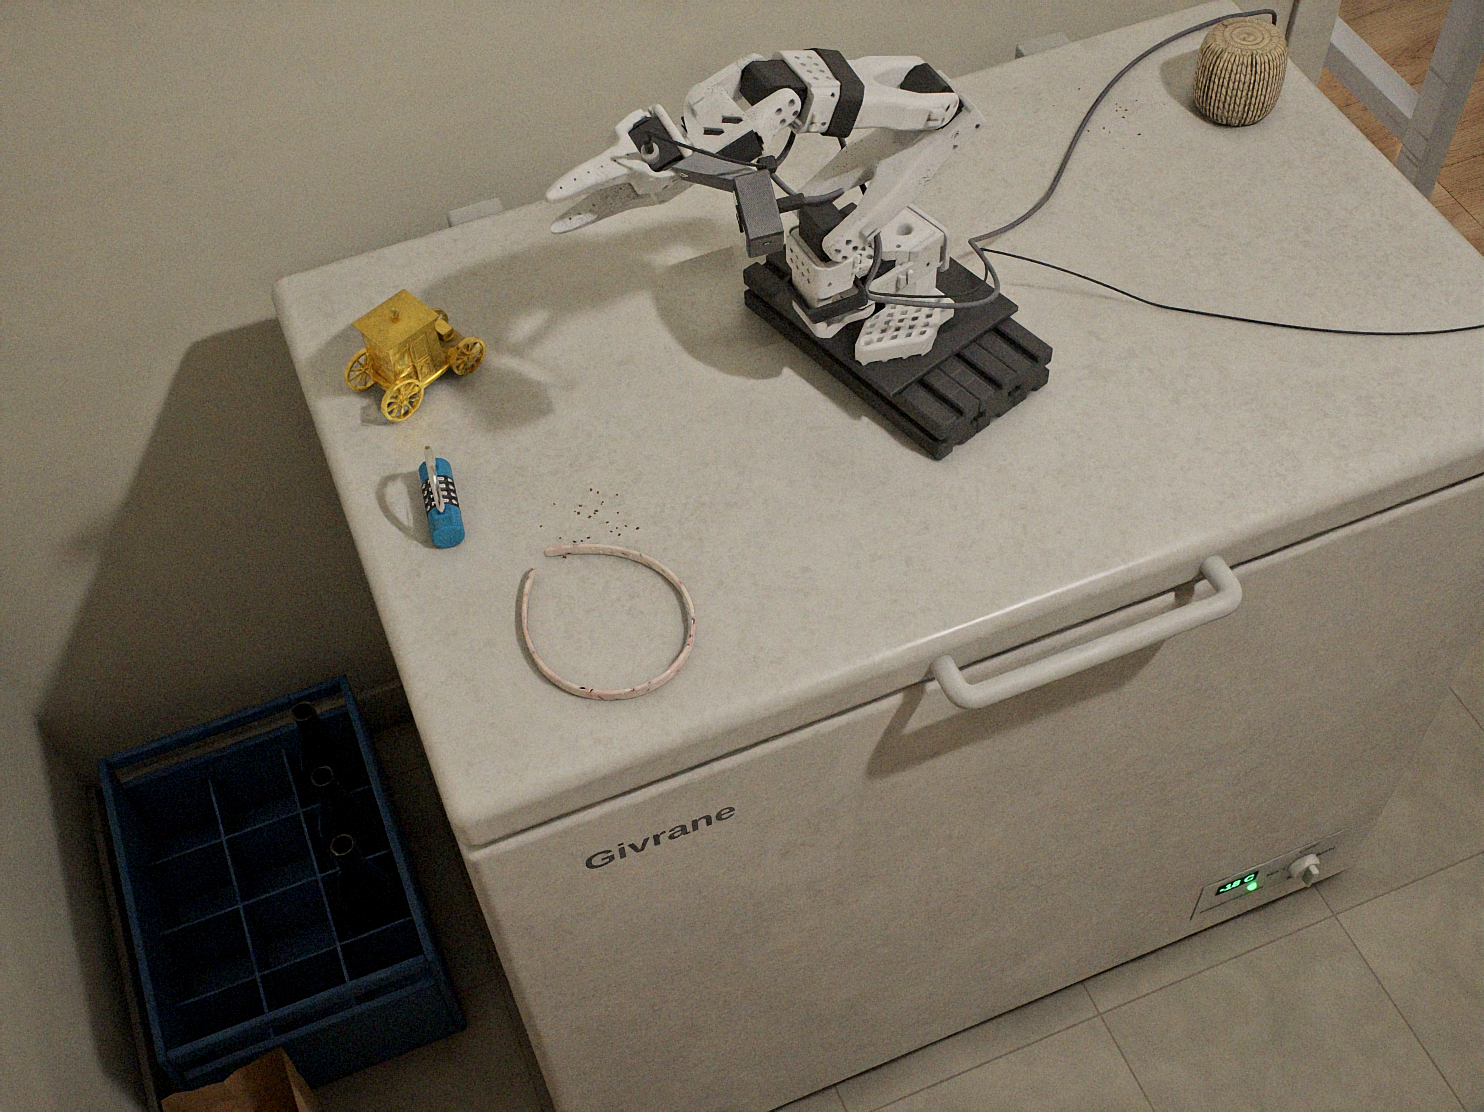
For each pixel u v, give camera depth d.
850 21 1.613
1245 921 1.967
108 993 1.809
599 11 1.498
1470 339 1.348
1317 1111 1.834
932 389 1.288
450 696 1.186
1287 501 1.260
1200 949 1.949
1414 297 1.377
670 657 1.198
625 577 1.242
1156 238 1.430
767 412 1.332
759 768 1.241
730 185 1.065
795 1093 1.807
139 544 1.771
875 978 1.645
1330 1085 1.850
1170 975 1.932
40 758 1.870
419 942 1.939
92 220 1.460
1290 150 1.489
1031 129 1.519
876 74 1.147
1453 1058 1.862
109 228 1.473
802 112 1.099
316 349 1.392
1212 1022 1.897
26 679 1.859
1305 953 1.941
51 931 1.668
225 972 1.971
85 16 1.322
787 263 1.371
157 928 1.889
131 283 1.524
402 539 1.271
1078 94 1.545
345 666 2.057
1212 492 1.267
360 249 1.594
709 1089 1.699
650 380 1.357
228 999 1.870
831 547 1.250
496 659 1.203
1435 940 1.944
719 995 1.529
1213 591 1.306
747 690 1.179
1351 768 1.713
